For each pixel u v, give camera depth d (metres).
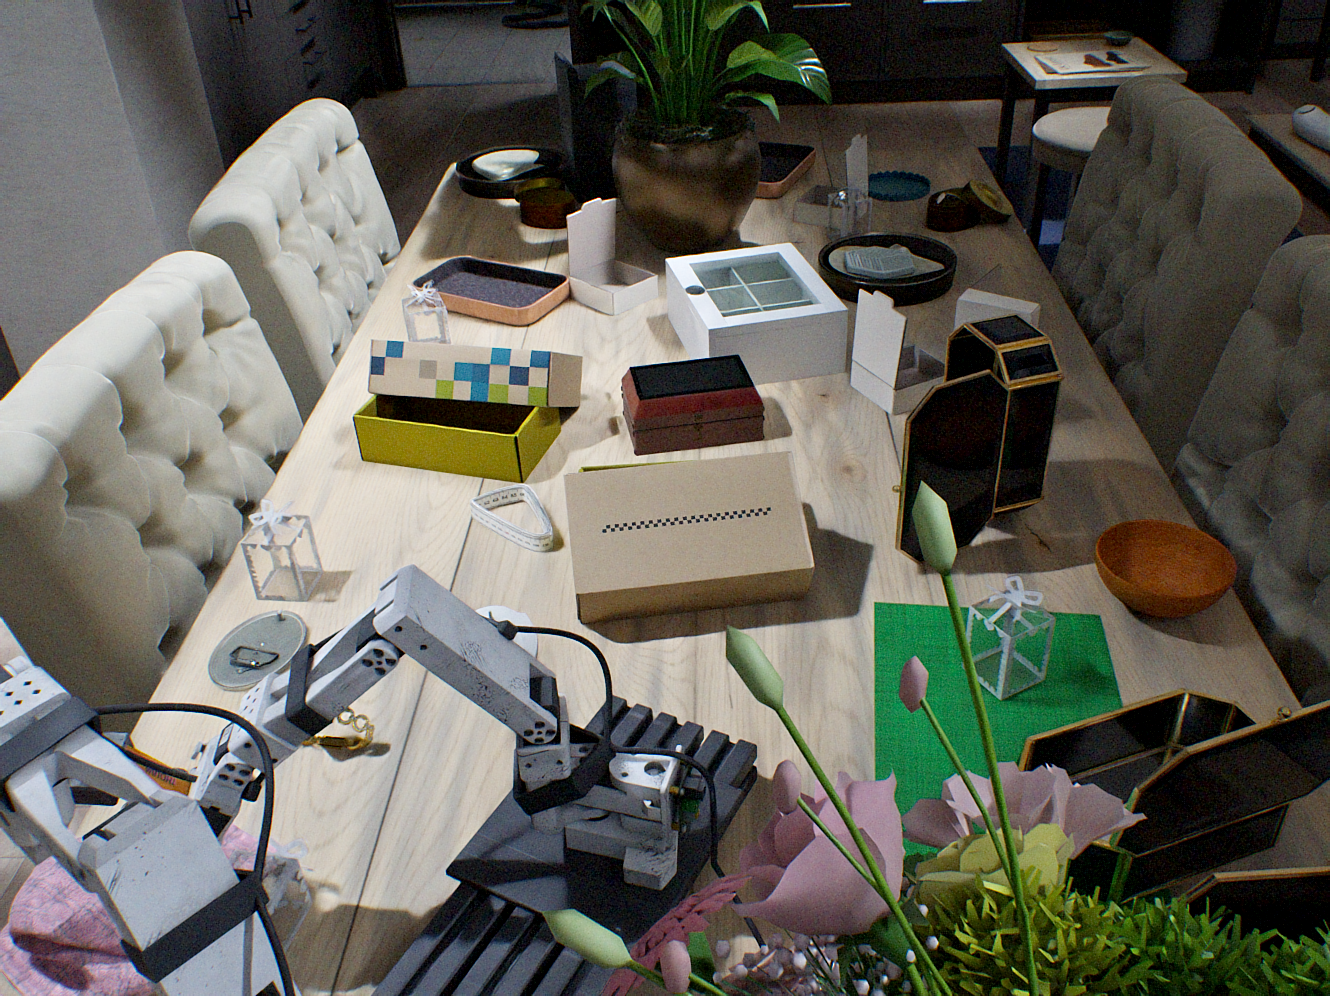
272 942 0.588
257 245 1.549
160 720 1.055
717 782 0.906
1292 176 4.167
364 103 5.506
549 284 1.779
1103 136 1.883
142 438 1.220
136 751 0.795
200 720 1.052
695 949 0.366
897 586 1.168
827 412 1.454
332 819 0.952
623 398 1.446
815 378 1.527
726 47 5.034
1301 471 1.224
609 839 0.841
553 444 1.418
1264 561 1.269
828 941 0.323
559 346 1.634
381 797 0.969
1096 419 1.414
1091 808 0.397
